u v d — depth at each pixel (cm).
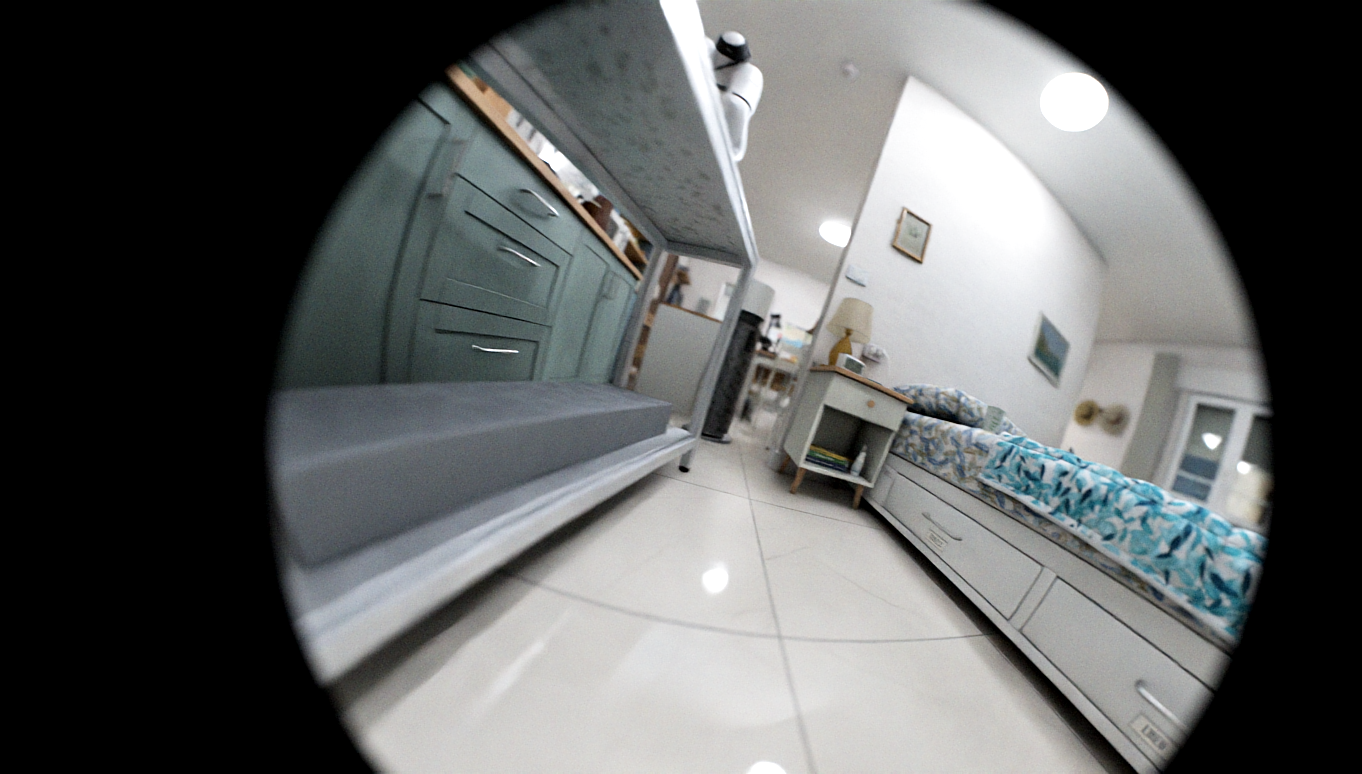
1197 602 18.2
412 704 12.6
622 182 52.4
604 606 38.4
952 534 78.1
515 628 27.6
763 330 519.2
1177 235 74.0
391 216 20.9
